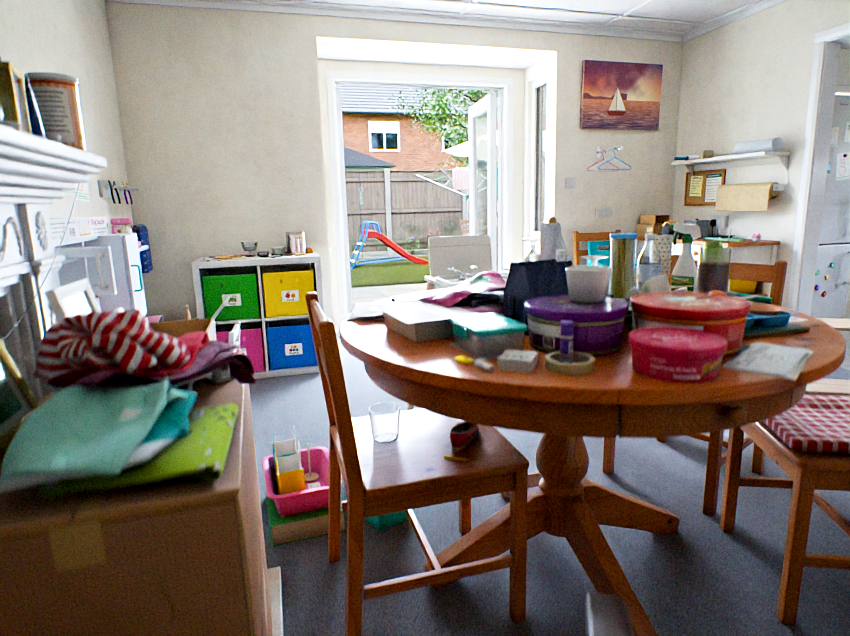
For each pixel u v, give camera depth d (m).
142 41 3.290
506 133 4.620
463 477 1.254
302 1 3.434
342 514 1.793
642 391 0.888
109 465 0.603
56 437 0.659
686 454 2.280
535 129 4.571
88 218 1.909
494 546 1.549
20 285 1.077
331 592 1.513
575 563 1.609
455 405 1.070
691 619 1.378
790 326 1.248
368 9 3.590
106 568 0.612
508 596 1.480
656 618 1.386
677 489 2.005
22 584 0.587
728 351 1.049
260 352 3.469
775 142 3.515
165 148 3.433
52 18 2.330
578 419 0.973
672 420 0.964
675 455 2.274
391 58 4.142
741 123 3.870
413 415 1.612
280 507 1.743
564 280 1.287
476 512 1.892
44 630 0.603
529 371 0.991
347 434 1.158
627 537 1.727
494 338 1.171
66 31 2.494
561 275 1.288
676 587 1.495
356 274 8.500
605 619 0.561
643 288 1.325
